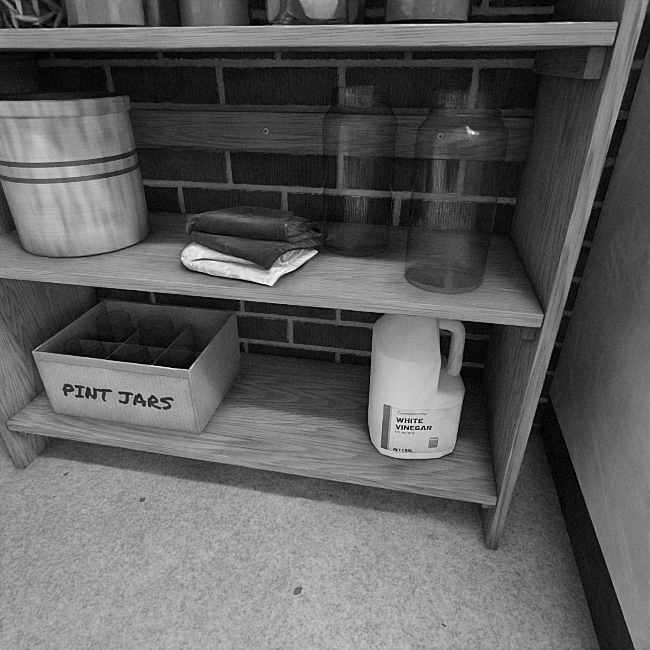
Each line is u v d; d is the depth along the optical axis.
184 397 0.817
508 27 0.447
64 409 0.894
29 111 0.632
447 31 0.458
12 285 0.870
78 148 0.675
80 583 0.738
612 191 0.764
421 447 0.785
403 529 0.823
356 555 0.779
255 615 0.695
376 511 0.855
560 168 0.573
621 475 0.638
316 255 0.750
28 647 0.657
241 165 0.897
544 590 0.728
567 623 0.686
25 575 0.749
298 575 0.749
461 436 0.852
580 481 0.777
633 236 0.673
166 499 0.878
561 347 0.947
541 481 0.916
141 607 0.705
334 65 0.788
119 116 0.712
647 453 0.578
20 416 0.899
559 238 0.549
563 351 0.926
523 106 0.760
